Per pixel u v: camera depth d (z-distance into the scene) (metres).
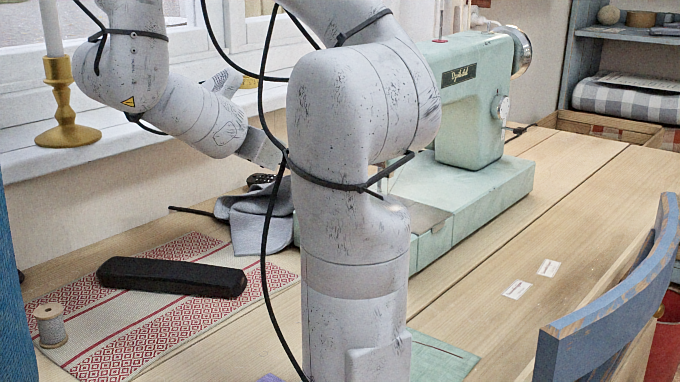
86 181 0.903
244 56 1.215
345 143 0.442
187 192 1.055
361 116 0.434
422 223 0.843
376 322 0.510
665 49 2.368
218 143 0.766
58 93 0.820
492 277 0.835
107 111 0.989
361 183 0.450
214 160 1.085
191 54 1.141
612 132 2.216
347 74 0.434
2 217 0.477
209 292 0.777
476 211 0.935
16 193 0.828
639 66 2.441
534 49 2.053
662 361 1.624
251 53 1.230
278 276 0.831
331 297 0.502
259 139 0.793
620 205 1.063
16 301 0.493
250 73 0.614
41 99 0.926
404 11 1.573
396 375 0.543
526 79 2.061
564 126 2.132
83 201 0.907
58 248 0.894
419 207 0.893
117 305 0.765
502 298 0.787
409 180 0.992
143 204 0.990
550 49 2.161
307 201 0.490
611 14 2.257
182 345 0.692
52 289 0.800
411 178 1.000
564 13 2.183
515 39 1.029
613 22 2.276
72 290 0.795
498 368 0.659
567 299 0.785
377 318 0.509
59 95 0.822
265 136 0.790
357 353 0.510
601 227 0.981
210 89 0.815
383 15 0.495
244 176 1.151
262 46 1.271
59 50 0.805
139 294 0.788
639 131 1.990
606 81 2.225
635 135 2.001
